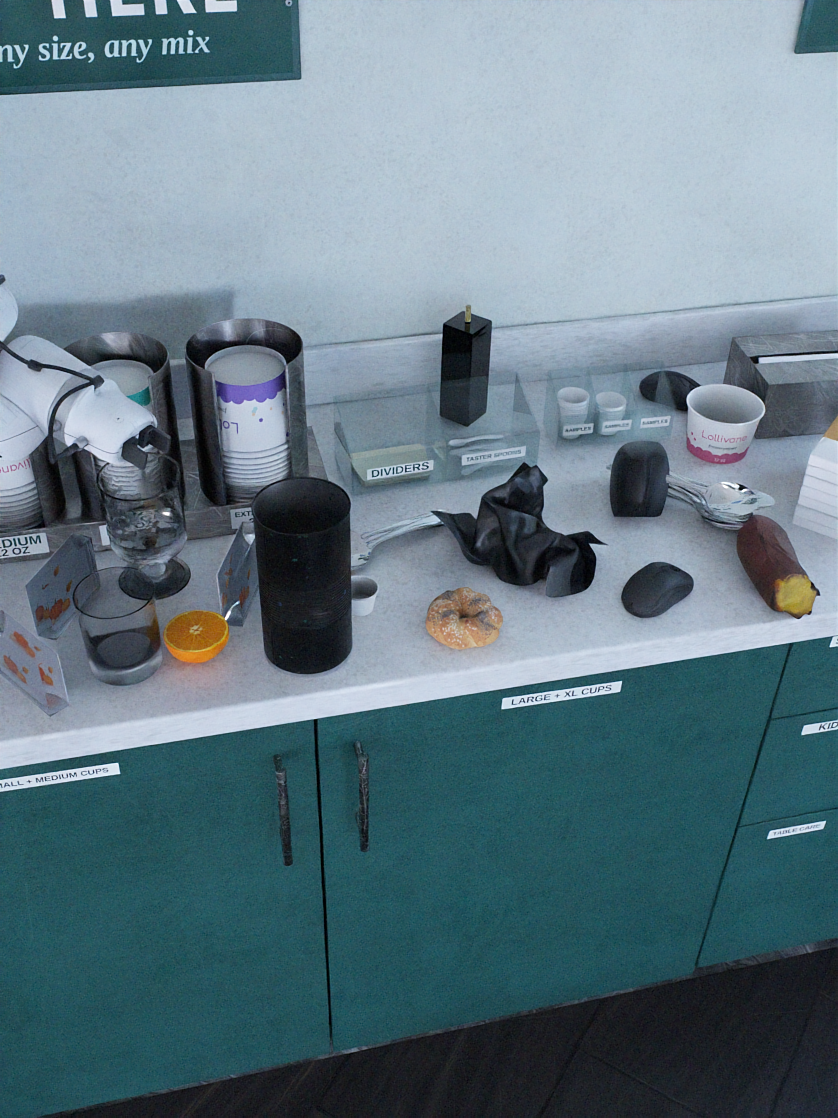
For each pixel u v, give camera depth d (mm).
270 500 1251
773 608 1383
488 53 1505
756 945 1908
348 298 1670
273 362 1501
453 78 1514
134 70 1405
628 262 1742
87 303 1583
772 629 1396
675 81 1587
